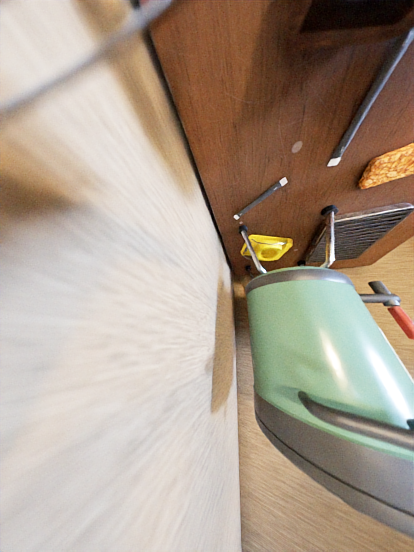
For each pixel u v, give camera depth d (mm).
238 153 186
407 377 131
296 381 146
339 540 205
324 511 222
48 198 51
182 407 116
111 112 82
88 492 52
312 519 222
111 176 77
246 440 297
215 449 174
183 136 195
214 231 318
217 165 202
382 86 125
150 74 129
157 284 104
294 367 152
